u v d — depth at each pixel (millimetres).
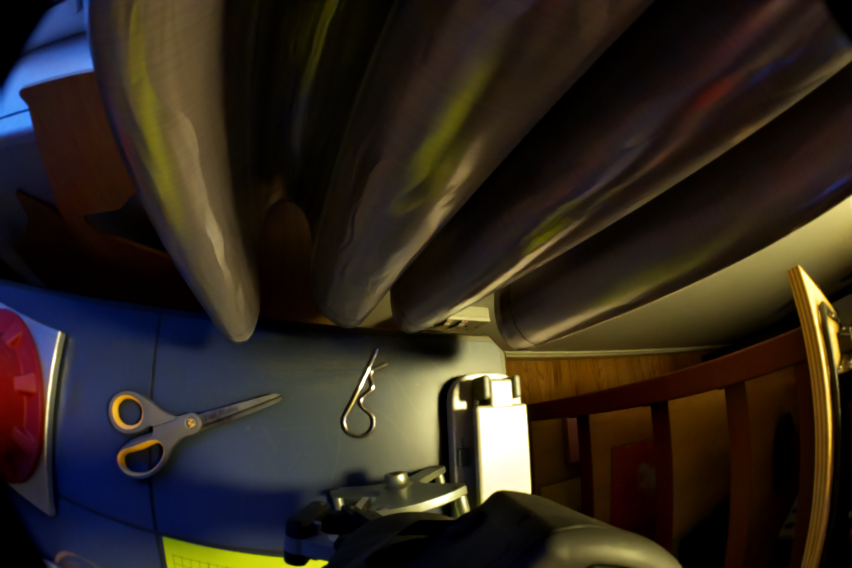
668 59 60
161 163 57
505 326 311
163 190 65
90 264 365
